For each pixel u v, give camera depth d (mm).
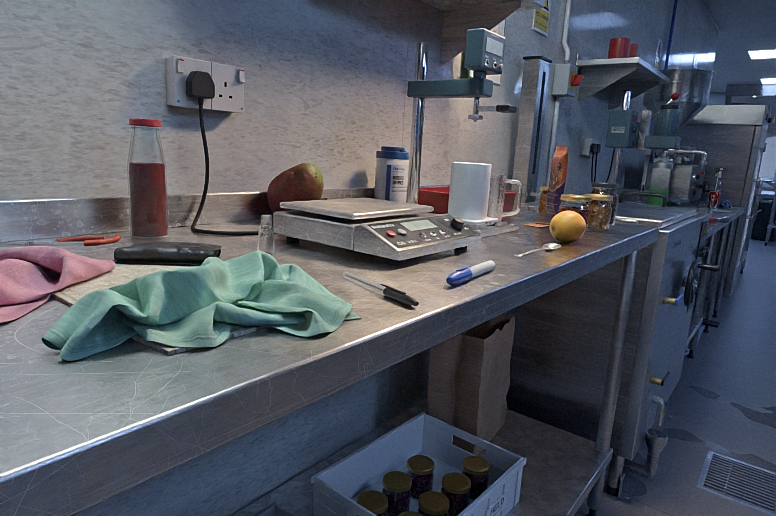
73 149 834
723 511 1645
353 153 1351
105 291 413
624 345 1442
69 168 834
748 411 2333
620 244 1098
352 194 1330
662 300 1562
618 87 2885
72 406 316
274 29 1097
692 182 3288
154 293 412
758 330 3518
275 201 1058
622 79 2770
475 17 1493
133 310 397
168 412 316
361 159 1379
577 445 1531
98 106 853
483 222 1103
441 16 1554
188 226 980
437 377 1442
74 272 531
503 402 1587
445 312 559
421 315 529
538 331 1743
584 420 1684
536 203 1838
